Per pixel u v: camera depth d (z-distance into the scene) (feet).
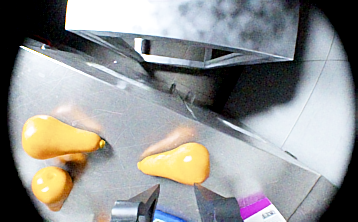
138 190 0.937
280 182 1.051
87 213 0.949
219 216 0.339
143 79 1.960
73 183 0.882
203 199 0.443
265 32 0.974
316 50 1.652
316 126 1.365
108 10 0.847
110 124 0.816
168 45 3.414
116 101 0.790
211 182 0.978
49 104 0.753
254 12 0.935
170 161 0.746
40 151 0.608
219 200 0.365
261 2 0.921
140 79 1.790
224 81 3.751
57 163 0.839
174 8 0.885
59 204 0.779
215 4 0.901
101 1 0.828
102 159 0.861
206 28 0.933
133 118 0.821
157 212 0.965
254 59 1.344
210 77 3.691
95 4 0.828
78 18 0.836
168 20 0.900
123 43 1.735
